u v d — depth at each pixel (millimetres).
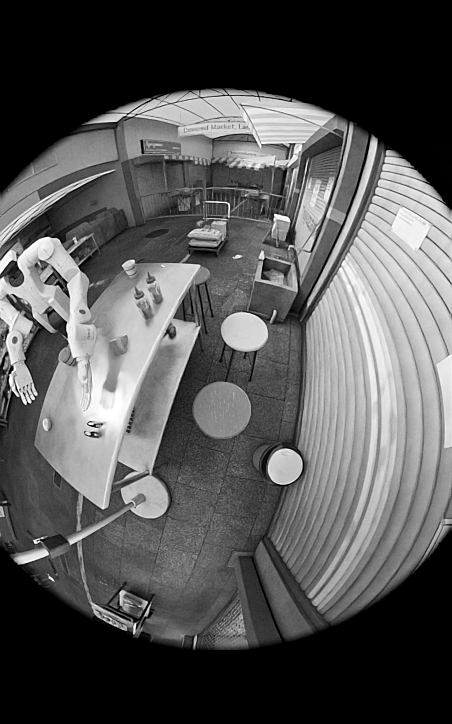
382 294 544
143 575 648
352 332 861
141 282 795
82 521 871
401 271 357
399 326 437
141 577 623
